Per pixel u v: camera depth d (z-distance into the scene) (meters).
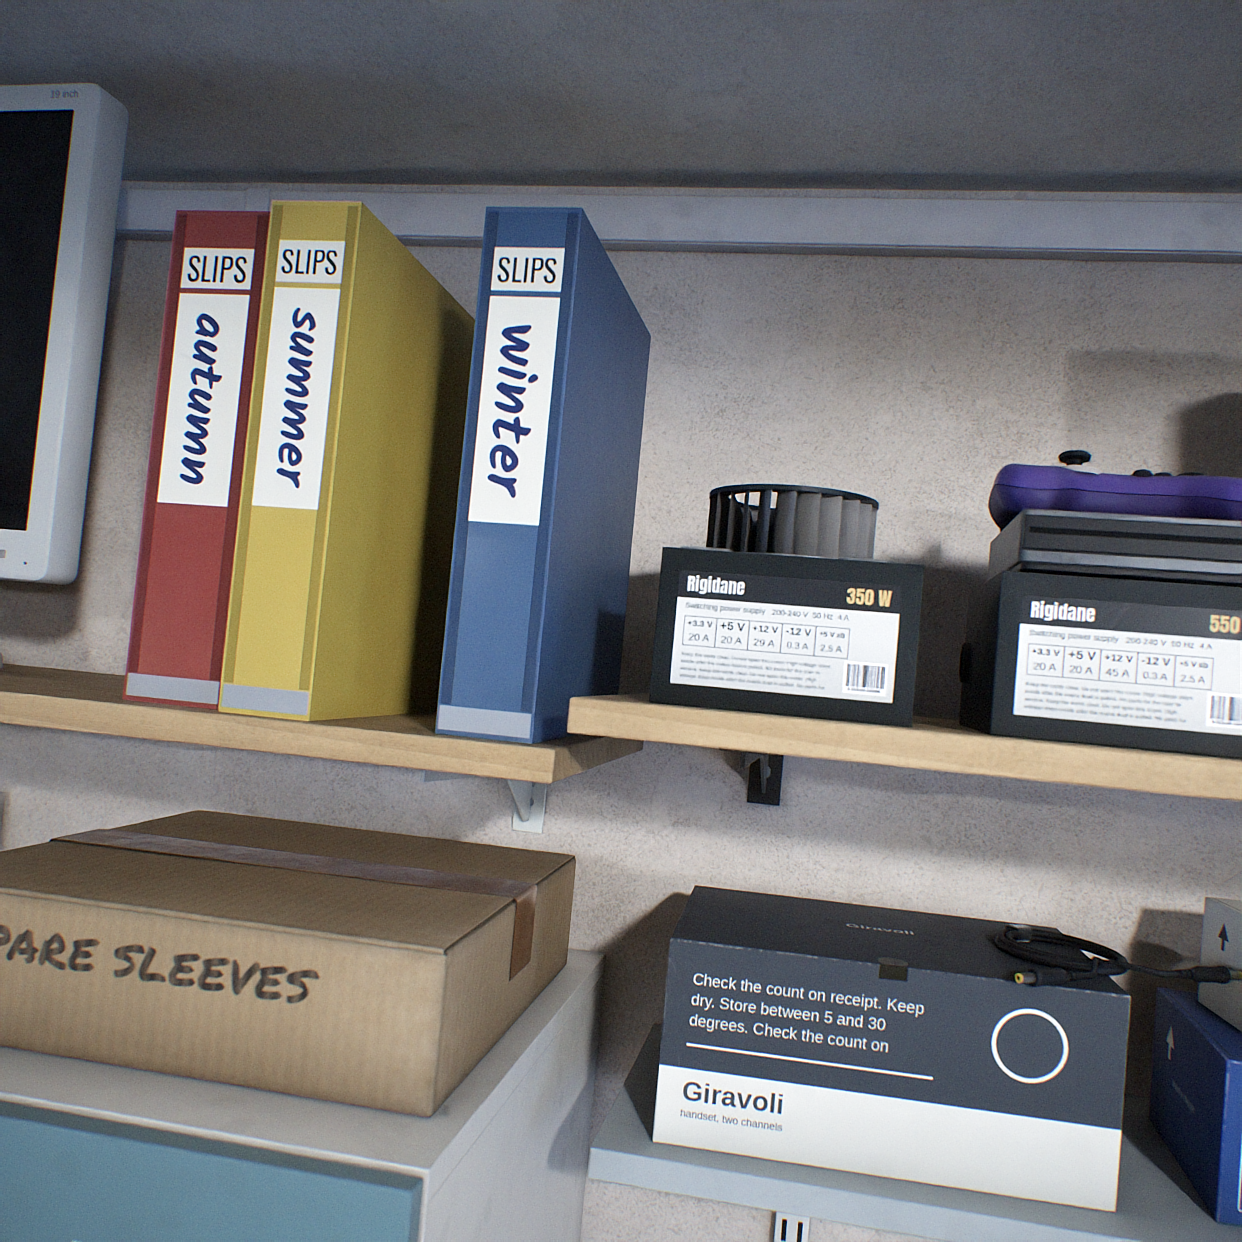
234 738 0.624
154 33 0.741
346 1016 0.550
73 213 0.751
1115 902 0.817
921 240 0.847
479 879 0.711
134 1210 0.493
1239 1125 0.603
